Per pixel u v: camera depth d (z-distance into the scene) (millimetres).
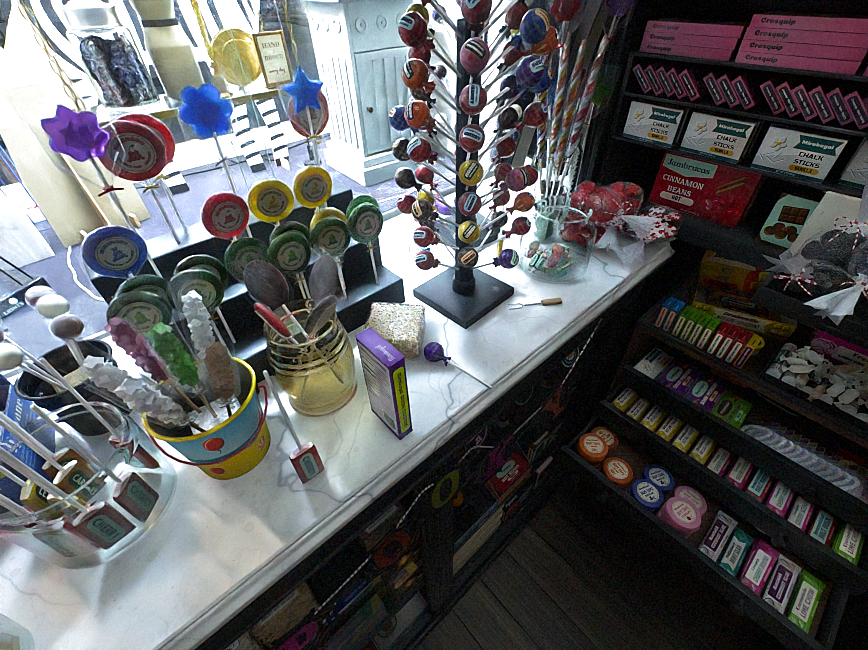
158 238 582
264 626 602
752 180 766
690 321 872
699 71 763
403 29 421
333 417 557
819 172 670
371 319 644
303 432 540
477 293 730
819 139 651
